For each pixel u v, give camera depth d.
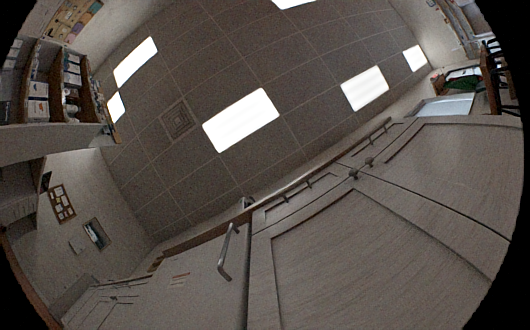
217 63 2.572
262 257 0.334
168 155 2.779
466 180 0.117
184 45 2.514
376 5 2.255
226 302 0.250
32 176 0.464
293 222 0.402
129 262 2.088
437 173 0.196
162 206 2.908
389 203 0.243
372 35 2.415
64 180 1.545
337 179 0.463
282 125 2.708
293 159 2.778
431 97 1.492
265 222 0.487
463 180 0.124
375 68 2.526
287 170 2.802
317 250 0.273
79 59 0.698
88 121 0.798
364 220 0.263
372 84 2.576
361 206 0.303
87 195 1.972
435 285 0.064
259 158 2.778
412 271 0.110
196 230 2.646
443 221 0.118
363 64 2.532
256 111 2.675
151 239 2.991
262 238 0.410
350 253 0.218
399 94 2.586
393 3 2.079
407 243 0.153
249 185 2.837
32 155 0.317
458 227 0.086
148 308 0.282
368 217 0.262
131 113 2.676
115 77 2.558
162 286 0.389
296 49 2.529
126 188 2.875
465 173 0.126
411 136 0.358
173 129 2.714
